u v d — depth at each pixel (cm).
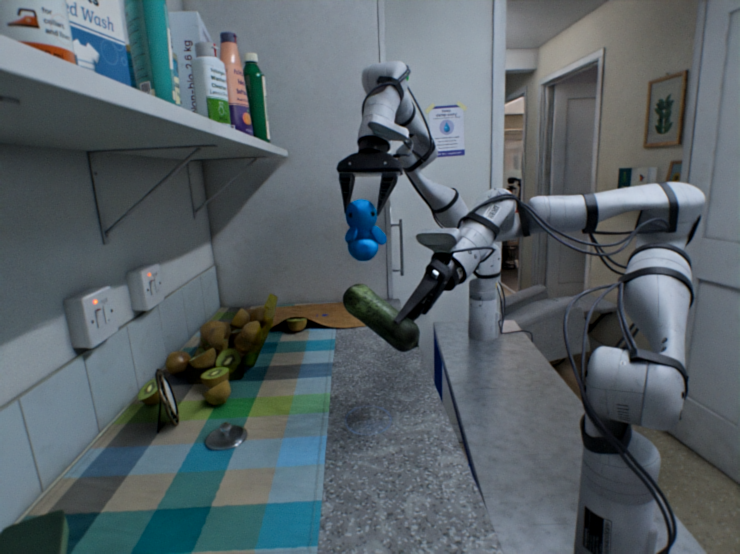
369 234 89.0
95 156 80.6
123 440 74.3
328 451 69.1
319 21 131.4
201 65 76.7
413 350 107.0
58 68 28.3
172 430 76.7
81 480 64.4
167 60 55.7
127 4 54.2
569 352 57.4
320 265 148.4
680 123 221.6
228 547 51.5
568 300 274.6
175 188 117.6
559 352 277.7
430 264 69.2
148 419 80.7
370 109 93.2
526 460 86.3
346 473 63.8
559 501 75.2
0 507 53.9
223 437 72.4
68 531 53.9
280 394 88.0
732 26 170.4
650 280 63.9
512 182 590.3
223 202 142.3
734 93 172.0
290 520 55.2
